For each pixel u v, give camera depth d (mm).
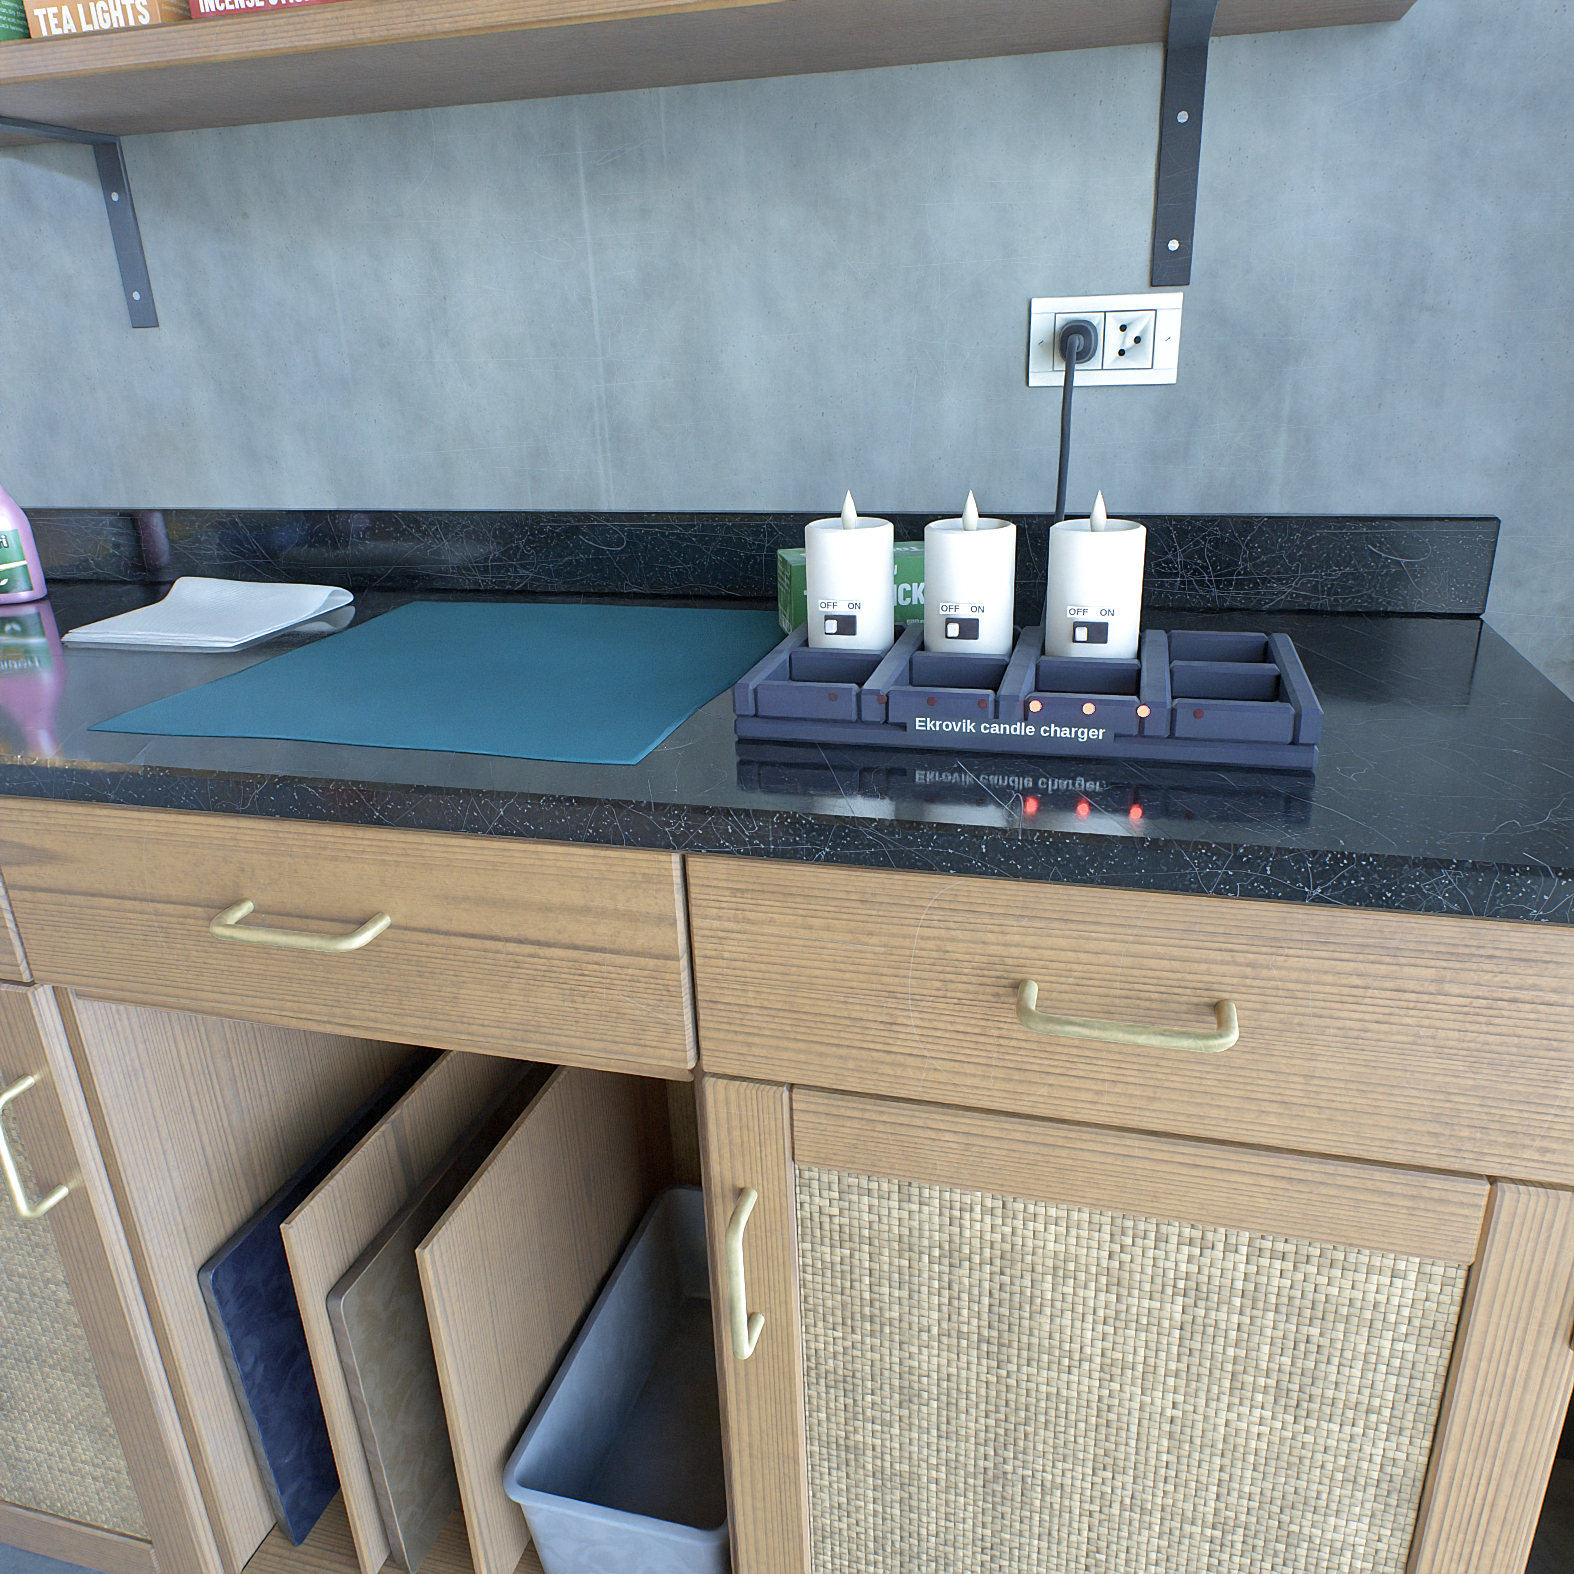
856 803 642
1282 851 571
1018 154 962
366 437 1202
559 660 941
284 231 1147
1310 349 958
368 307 1152
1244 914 595
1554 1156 598
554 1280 1119
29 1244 968
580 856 687
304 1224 945
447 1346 937
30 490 1332
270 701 861
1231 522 1000
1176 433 1005
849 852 629
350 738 773
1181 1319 699
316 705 847
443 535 1196
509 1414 1047
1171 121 922
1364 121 895
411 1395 1096
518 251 1095
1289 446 986
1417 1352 666
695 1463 1170
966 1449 780
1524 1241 619
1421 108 883
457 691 869
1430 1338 660
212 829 752
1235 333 967
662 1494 1140
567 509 1168
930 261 1008
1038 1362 739
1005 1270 720
